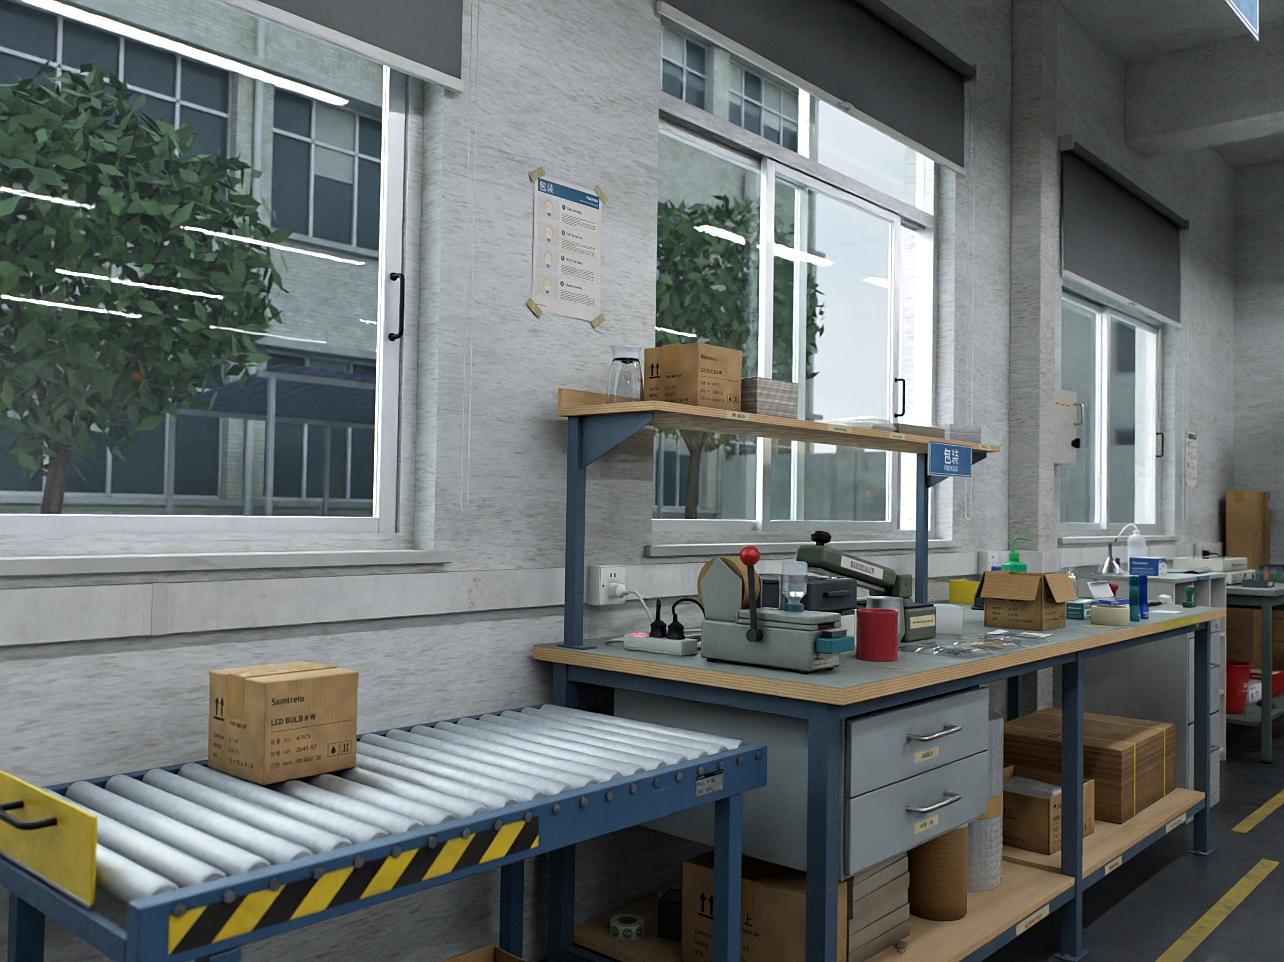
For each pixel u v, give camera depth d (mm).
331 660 1964
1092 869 2791
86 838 1160
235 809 1405
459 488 2185
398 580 2044
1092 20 4751
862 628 2146
